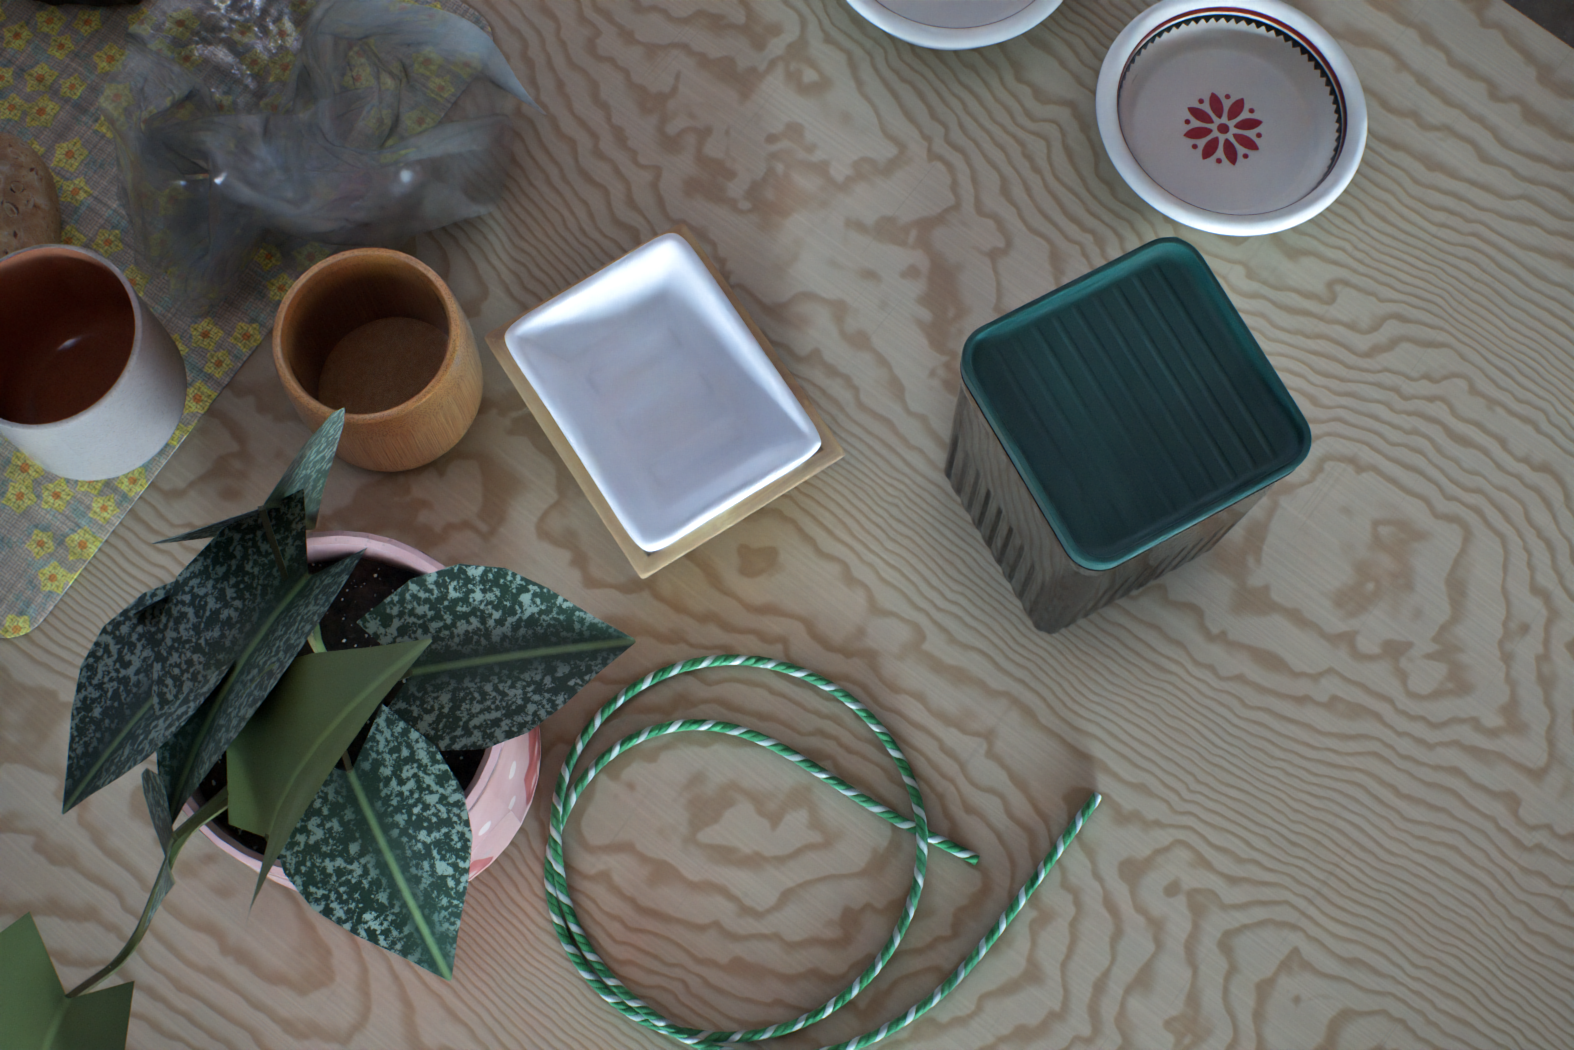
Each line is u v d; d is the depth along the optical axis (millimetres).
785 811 848
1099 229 910
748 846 845
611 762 853
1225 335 756
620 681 861
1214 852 845
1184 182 908
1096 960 835
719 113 922
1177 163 910
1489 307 903
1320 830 848
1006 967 834
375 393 882
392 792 686
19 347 877
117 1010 671
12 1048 687
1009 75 928
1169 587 872
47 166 914
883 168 917
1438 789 852
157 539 874
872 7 902
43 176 888
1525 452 887
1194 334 756
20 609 865
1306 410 891
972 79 927
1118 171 889
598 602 869
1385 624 869
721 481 849
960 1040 827
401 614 702
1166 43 919
